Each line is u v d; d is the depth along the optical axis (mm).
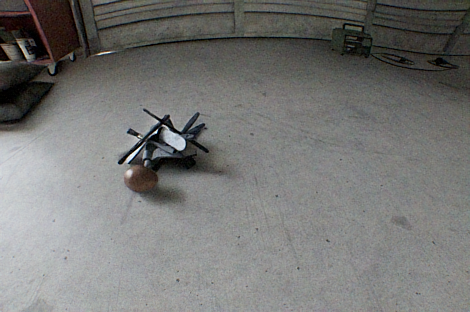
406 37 1841
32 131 738
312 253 381
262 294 327
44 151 629
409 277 315
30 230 396
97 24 1530
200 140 653
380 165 556
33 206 449
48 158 600
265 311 304
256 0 1583
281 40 1712
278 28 1764
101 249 382
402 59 1502
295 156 592
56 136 698
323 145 627
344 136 661
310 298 315
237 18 1648
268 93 893
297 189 504
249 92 900
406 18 1697
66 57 1778
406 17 1704
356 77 1085
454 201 437
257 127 701
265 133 675
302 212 454
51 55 1211
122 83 1047
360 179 519
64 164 577
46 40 1147
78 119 785
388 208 444
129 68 1239
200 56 1336
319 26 1770
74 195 487
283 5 1643
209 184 521
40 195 479
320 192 494
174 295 325
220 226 434
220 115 761
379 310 281
